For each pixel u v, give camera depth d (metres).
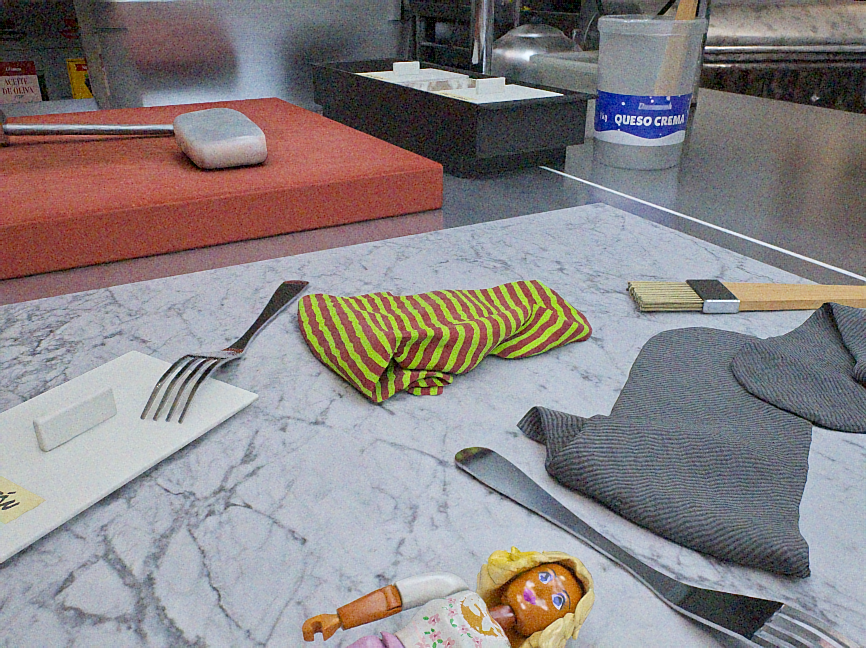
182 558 0.295
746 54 1.855
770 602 0.258
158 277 0.568
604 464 0.327
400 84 0.983
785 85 1.884
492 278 0.566
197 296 0.532
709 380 0.419
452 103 0.822
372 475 0.344
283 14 1.155
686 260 0.603
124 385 0.404
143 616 0.269
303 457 0.357
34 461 0.341
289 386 0.418
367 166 0.704
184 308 0.513
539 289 0.523
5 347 0.459
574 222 0.693
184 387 0.382
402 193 0.703
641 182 0.831
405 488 0.336
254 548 0.300
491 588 0.254
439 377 0.416
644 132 0.858
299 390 0.414
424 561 0.294
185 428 0.366
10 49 2.312
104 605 0.273
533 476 0.344
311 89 1.226
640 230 0.673
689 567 0.292
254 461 0.354
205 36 1.113
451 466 0.351
